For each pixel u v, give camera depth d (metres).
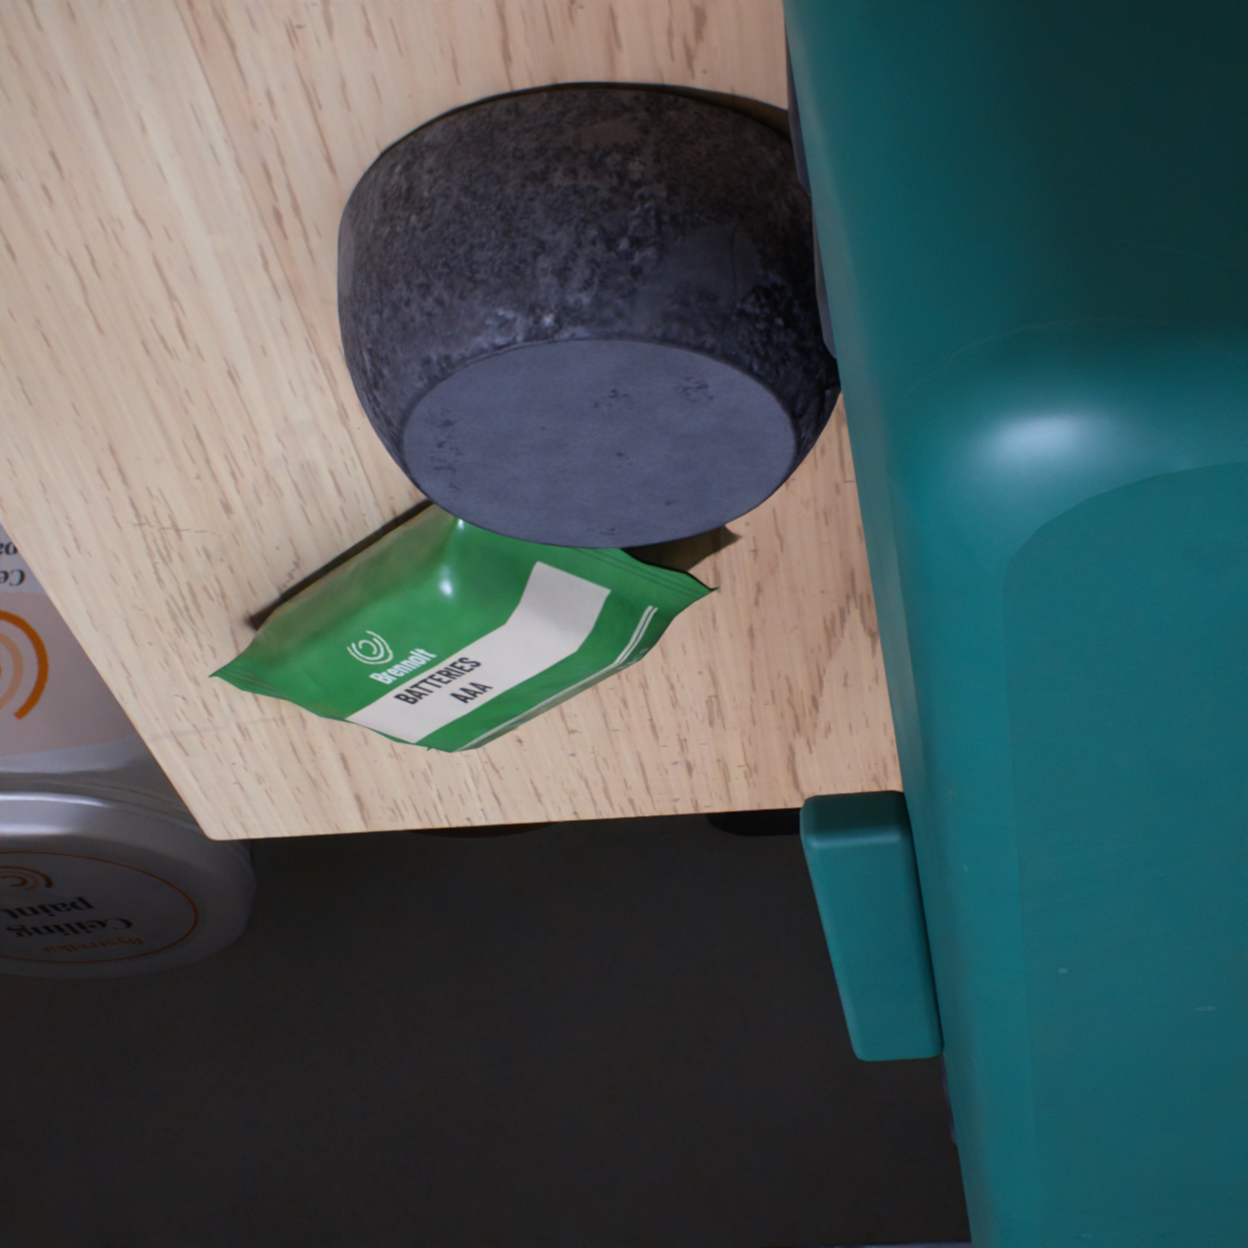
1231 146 0.158
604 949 1.301
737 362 0.369
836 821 0.301
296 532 0.481
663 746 0.564
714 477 0.396
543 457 0.390
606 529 0.409
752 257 0.368
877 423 0.170
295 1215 1.257
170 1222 1.262
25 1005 1.323
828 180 0.175
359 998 1.304
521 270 0.363
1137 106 0.160
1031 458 0.160
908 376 0.164
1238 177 0.158
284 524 0.478
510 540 0.459
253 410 0.444
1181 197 0.158
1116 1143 0.282
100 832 1.002
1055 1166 0.289
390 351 0.377
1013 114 0.162
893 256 0.165
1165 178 0.158
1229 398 0.155
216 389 0.439
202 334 0.424
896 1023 0.355
